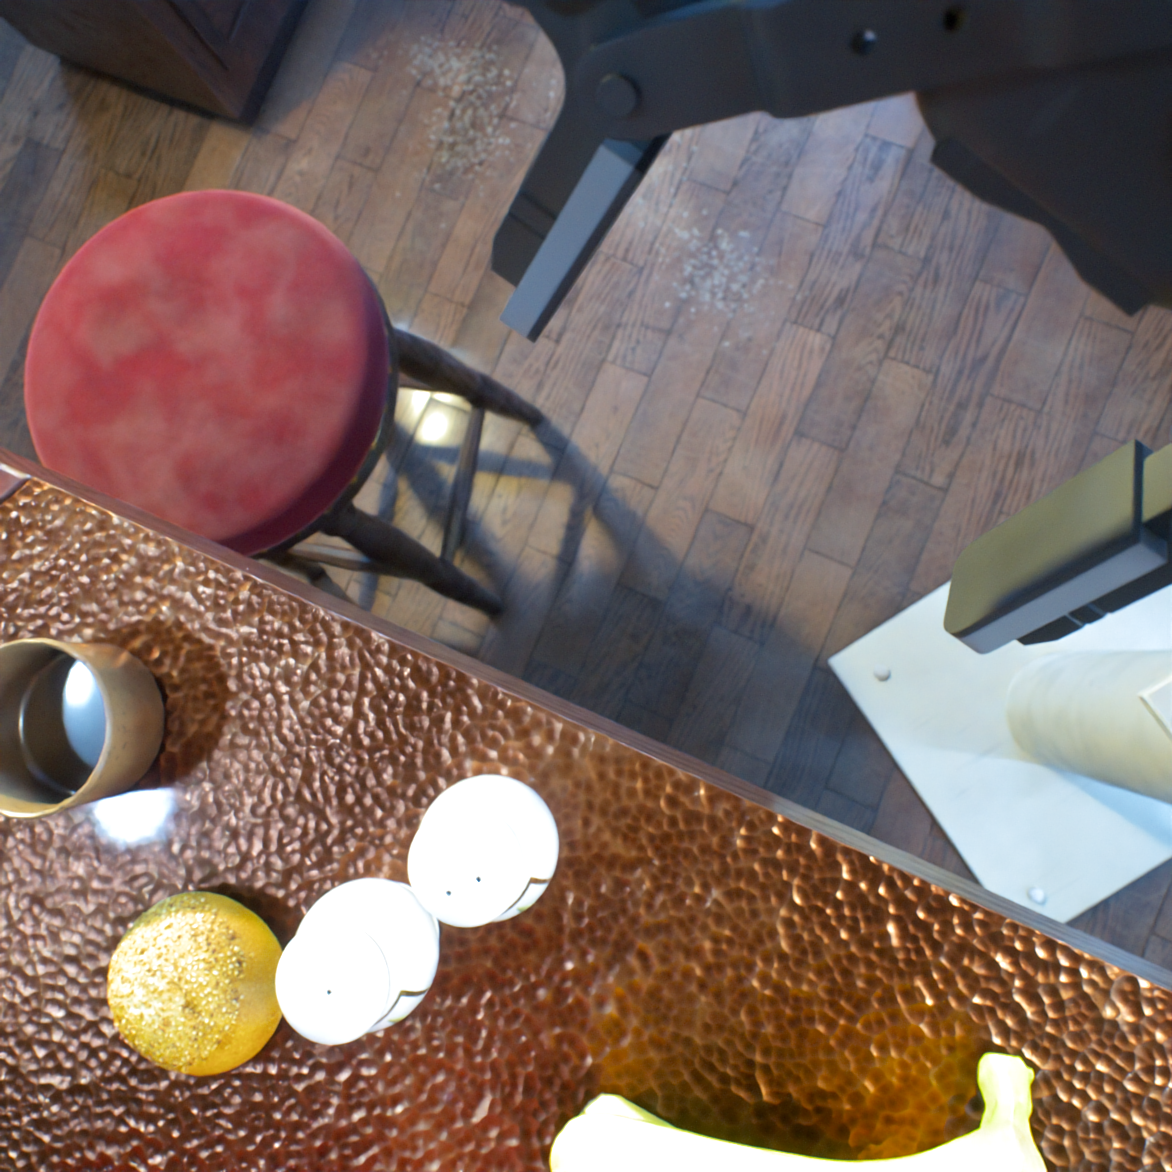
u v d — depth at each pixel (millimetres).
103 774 417
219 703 453
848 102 108
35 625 470
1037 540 161
